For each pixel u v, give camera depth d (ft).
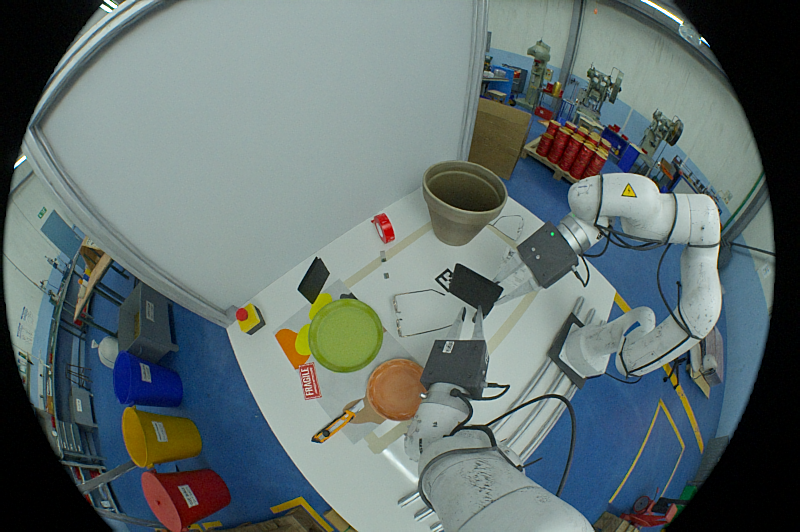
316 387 1.592
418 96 1.729
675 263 4.111
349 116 1.496
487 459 0.383
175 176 0.874
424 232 2.417
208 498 1.410
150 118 0.520
